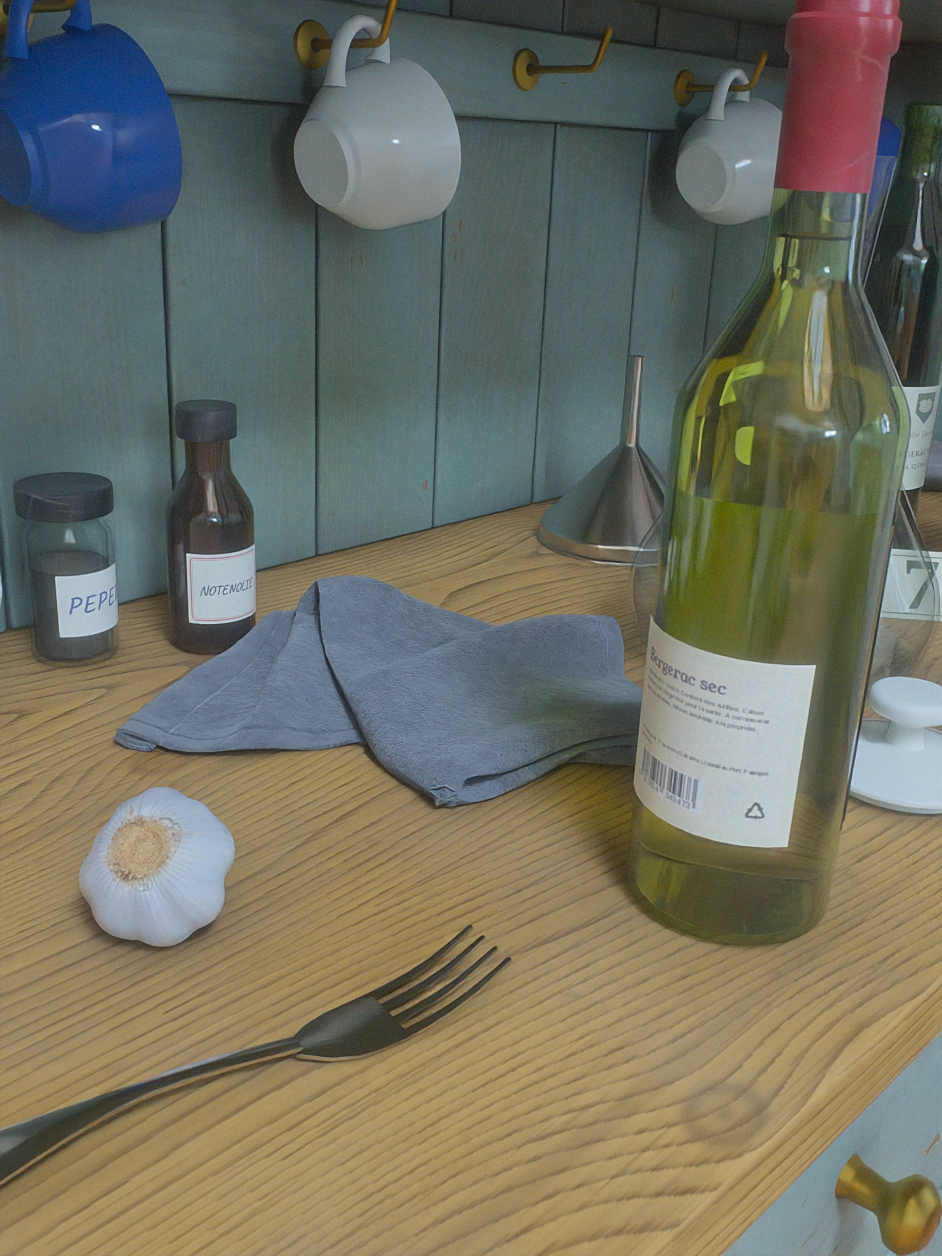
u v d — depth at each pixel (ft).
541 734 1.751
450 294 2.747
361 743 1.854
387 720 1.812
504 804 1.707
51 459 2.171
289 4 2.197
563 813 1.691
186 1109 1.145
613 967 1.375
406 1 2.441
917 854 1.631
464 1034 1.259
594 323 3.133
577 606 2.468
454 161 2.203
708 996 1.334
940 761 1.772
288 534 2.606
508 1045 1.247
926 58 3.525
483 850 1.592
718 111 2.916
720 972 1.375
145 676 2.055
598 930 1.439
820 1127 1.227
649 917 1.468
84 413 2.191
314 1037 1.229
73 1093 1.158
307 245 2.434
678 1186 1.086
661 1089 1.198
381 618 2.139
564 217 2.943
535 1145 1.123
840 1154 1.574
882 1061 1.311
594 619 2.112
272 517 2.562
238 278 2.342
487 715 1.891
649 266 3.229
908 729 1.787
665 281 3.296
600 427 3.271
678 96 3.025
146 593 2.391
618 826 1.665
